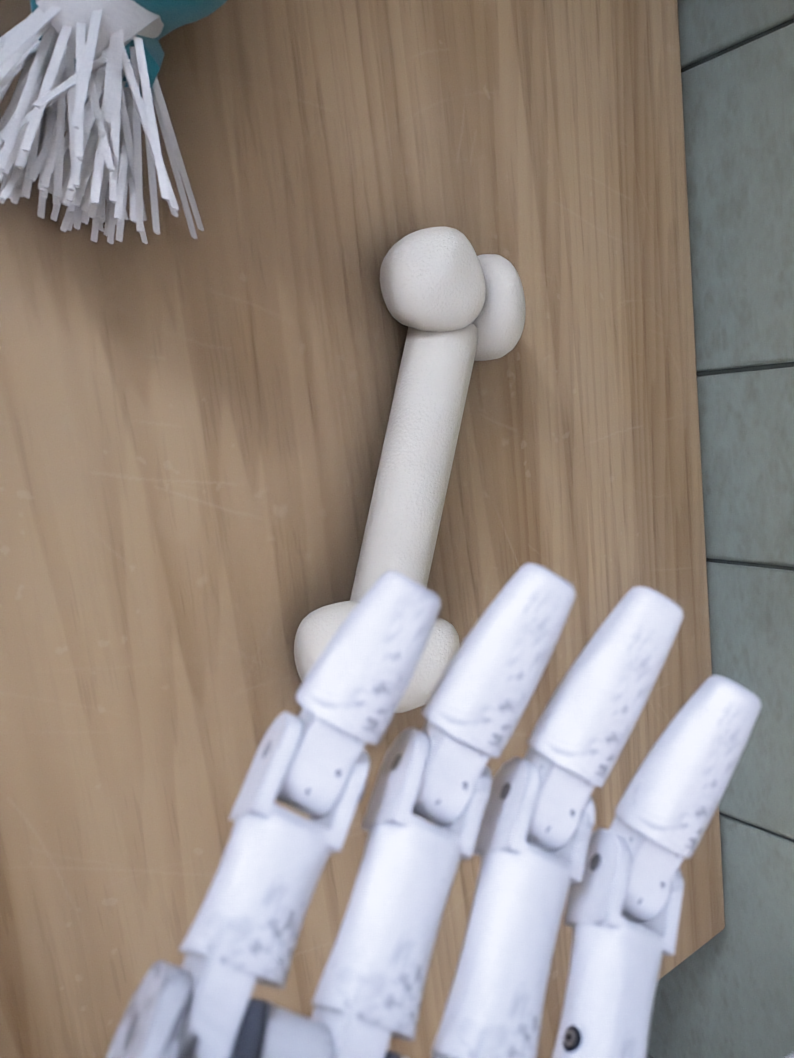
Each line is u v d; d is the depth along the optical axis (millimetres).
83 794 253
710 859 456
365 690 119
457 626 336
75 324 241
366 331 299
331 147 285
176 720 269
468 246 281
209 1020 100
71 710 249
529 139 337
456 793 128
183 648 268
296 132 277
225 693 278
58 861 250
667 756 140
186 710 270
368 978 111
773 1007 482
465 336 290
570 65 347
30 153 209
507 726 129
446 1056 118
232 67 262
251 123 267
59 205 213
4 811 240
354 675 118
